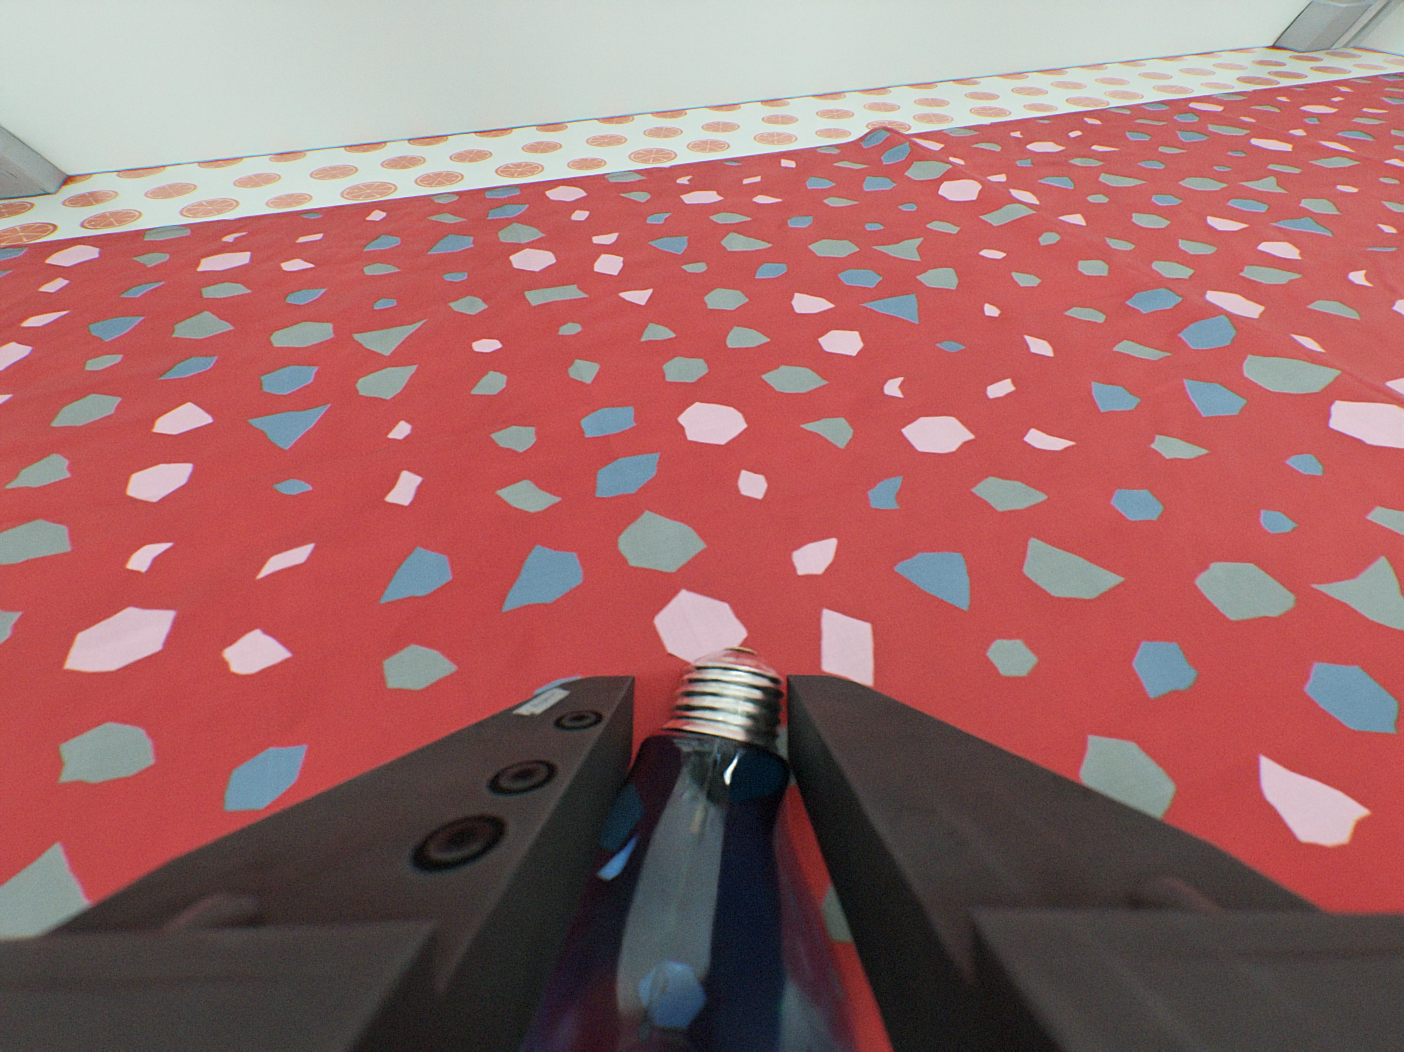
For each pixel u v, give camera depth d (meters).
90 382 0.179
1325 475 0.150
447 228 0.249
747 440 0.160
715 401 0.170
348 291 0.215
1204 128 0.327
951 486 0.148
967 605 0.125
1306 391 0.169
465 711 0.111
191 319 0.203
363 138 0.318
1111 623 0.122
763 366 0.182
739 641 0.120
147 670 0.117
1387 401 0.160
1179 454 0.155
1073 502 0.144
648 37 0.312
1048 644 0.119
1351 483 0.148
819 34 0.339
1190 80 0.393
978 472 0.151
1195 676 0.114
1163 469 0.151
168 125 0.285
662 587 0.128
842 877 0.056
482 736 0.066
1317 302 0.205
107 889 0.092
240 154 0.307
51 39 0.243
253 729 0.109
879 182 0.279
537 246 0.237
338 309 0.206
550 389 0.175
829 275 0.220
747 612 0.124
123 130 0.281
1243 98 0.363
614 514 0.143
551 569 0.132
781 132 0.330
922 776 0.055
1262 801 0.099
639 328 0.197
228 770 0.104
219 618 0.124
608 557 0.134
